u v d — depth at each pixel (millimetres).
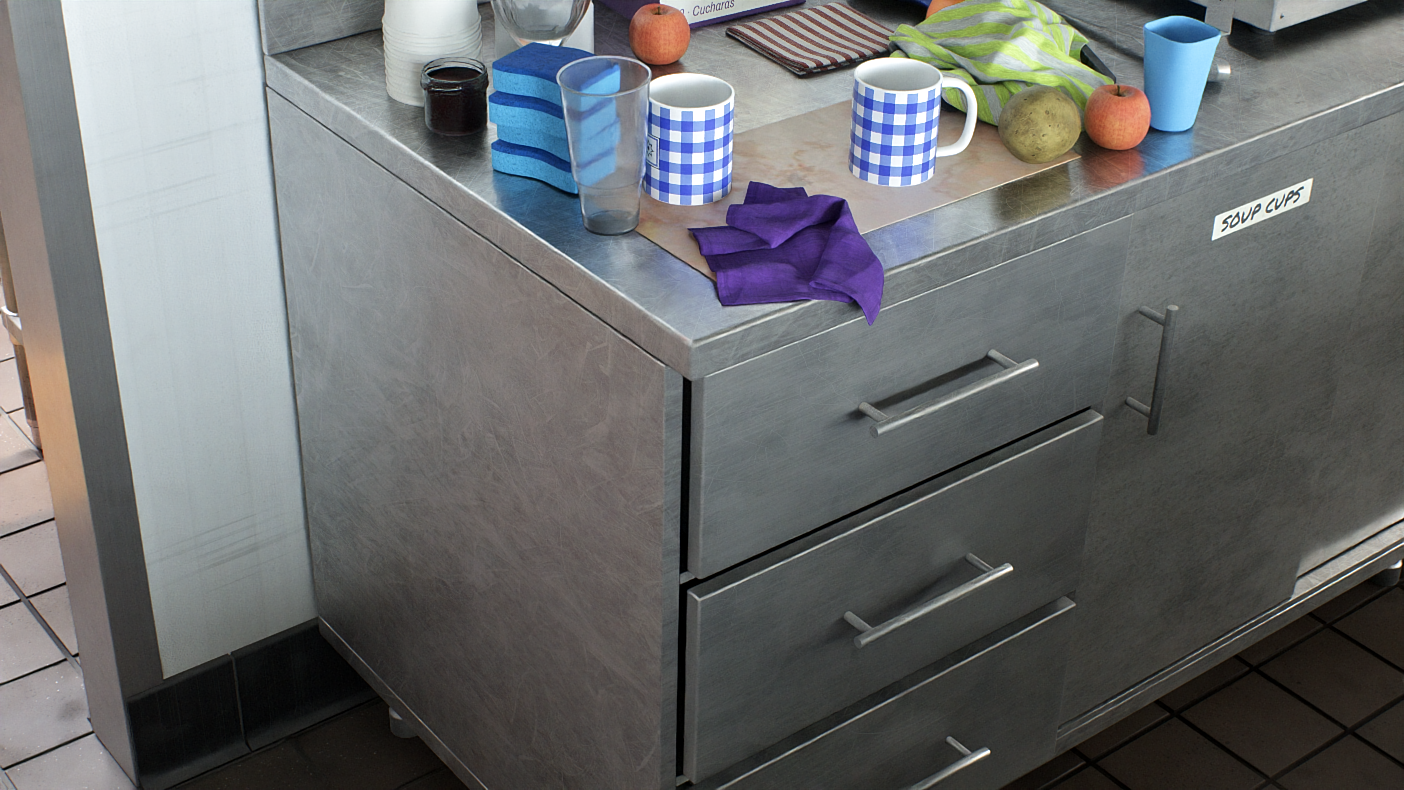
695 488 1763
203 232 2217
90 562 2341
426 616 2260
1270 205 2162
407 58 2016
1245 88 2124
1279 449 2403
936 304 1844
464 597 2163
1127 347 2112
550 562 1975
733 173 1919
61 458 2303
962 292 1860
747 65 2145
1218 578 2447
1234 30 2262
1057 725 2308
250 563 2457
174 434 2308
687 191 1851
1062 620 2216
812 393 1791
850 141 1916
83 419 2218
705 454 1738
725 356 1683
